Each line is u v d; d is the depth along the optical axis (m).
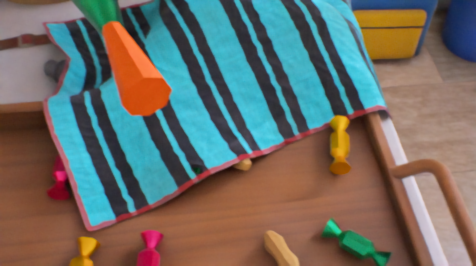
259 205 0.455
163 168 0.460
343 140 0.479
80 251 0.411
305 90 0.506
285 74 0.508
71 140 0.468
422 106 1.537
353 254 0.422
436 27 1.751
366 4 1.505
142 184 0.459
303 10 0.522
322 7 0.528
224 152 0.466
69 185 0.461
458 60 1.659
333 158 0.487
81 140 0.472
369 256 0.417
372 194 0.465
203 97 0.495
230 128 0.484
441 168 0.441
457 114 1.523
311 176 0.474
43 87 0.543
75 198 0.453
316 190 0.465
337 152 0.475
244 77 0.505
